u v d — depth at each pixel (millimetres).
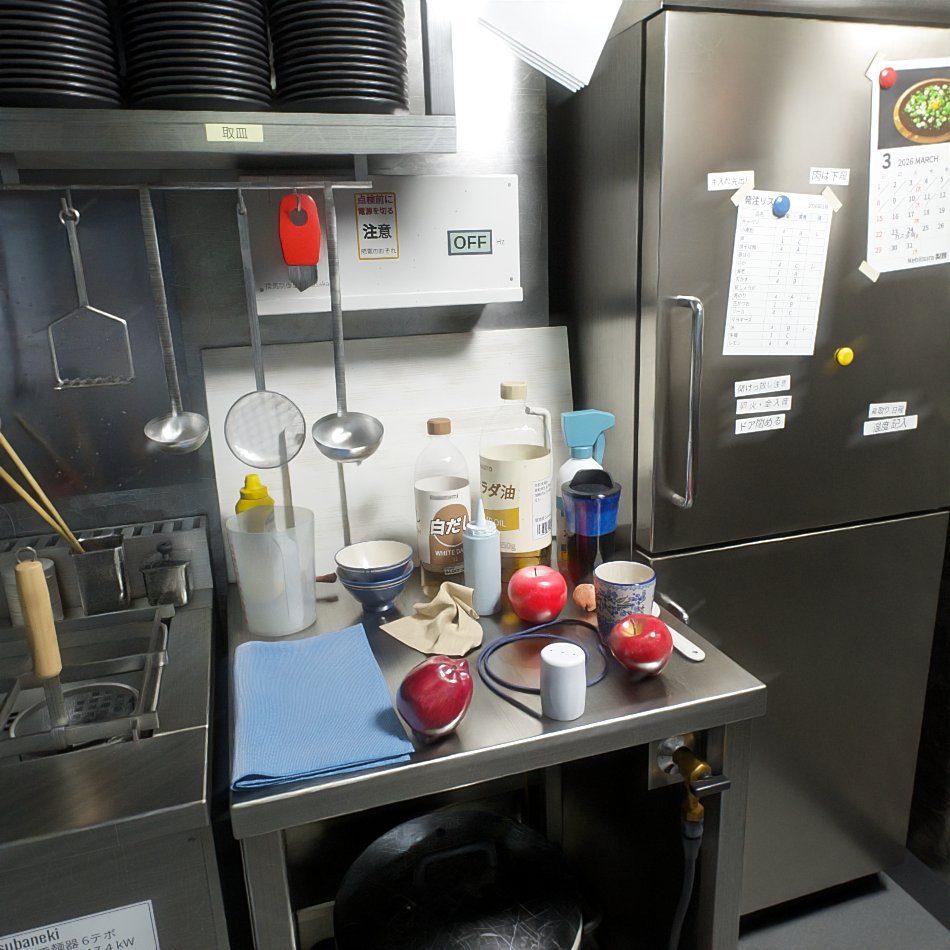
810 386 1211
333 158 1094
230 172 1162
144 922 749
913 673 1438
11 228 1093
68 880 715
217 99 828
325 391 1249
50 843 689
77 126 777
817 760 1417
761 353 1167
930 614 1414
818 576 1310
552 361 1360
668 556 1209
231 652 1008
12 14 750
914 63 1127
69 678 949
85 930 732
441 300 1149
